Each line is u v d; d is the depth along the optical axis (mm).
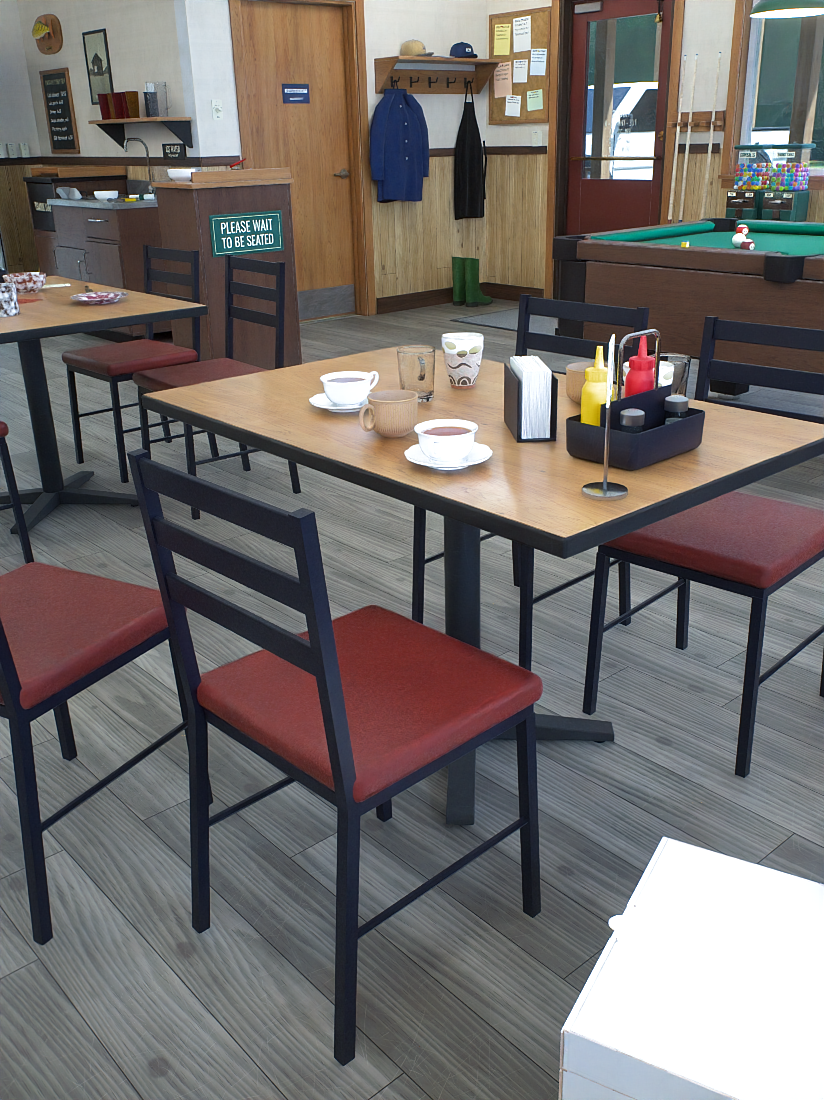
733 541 2090
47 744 2312
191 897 1834
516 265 8125
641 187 7181
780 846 1926
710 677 2522
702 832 1969
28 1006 1613
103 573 3220
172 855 1943
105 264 6519
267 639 1350
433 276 8035
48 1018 1590
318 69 6989
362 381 1993
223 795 2116
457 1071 1482
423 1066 1491
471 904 1800
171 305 3376
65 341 6995
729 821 1999
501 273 8268
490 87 7820
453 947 1706
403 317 7605
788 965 1322
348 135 7287
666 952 1346
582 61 7271
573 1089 1262
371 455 1742
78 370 4114
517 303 8096
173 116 6605
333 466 1727
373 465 1689
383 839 1971
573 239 4358
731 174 6564
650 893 1450
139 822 2039
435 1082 1466
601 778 2140
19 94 8002
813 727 2303
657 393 1718
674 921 1398
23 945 1736
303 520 1179
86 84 7353
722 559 2021
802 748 2227
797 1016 1246
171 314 3287
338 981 1460
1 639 1556
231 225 5434
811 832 1963
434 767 1481
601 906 1788
